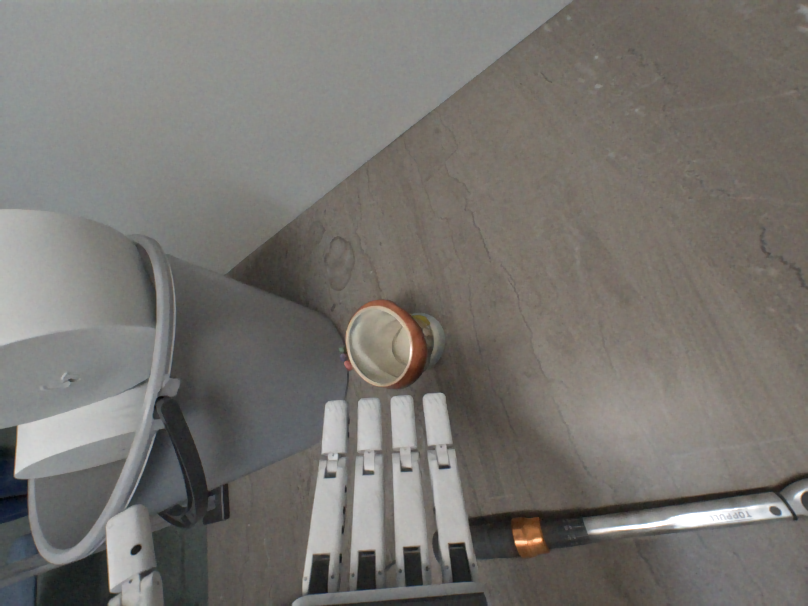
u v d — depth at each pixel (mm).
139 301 214
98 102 321
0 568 306
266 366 290
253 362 277
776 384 216
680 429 237
